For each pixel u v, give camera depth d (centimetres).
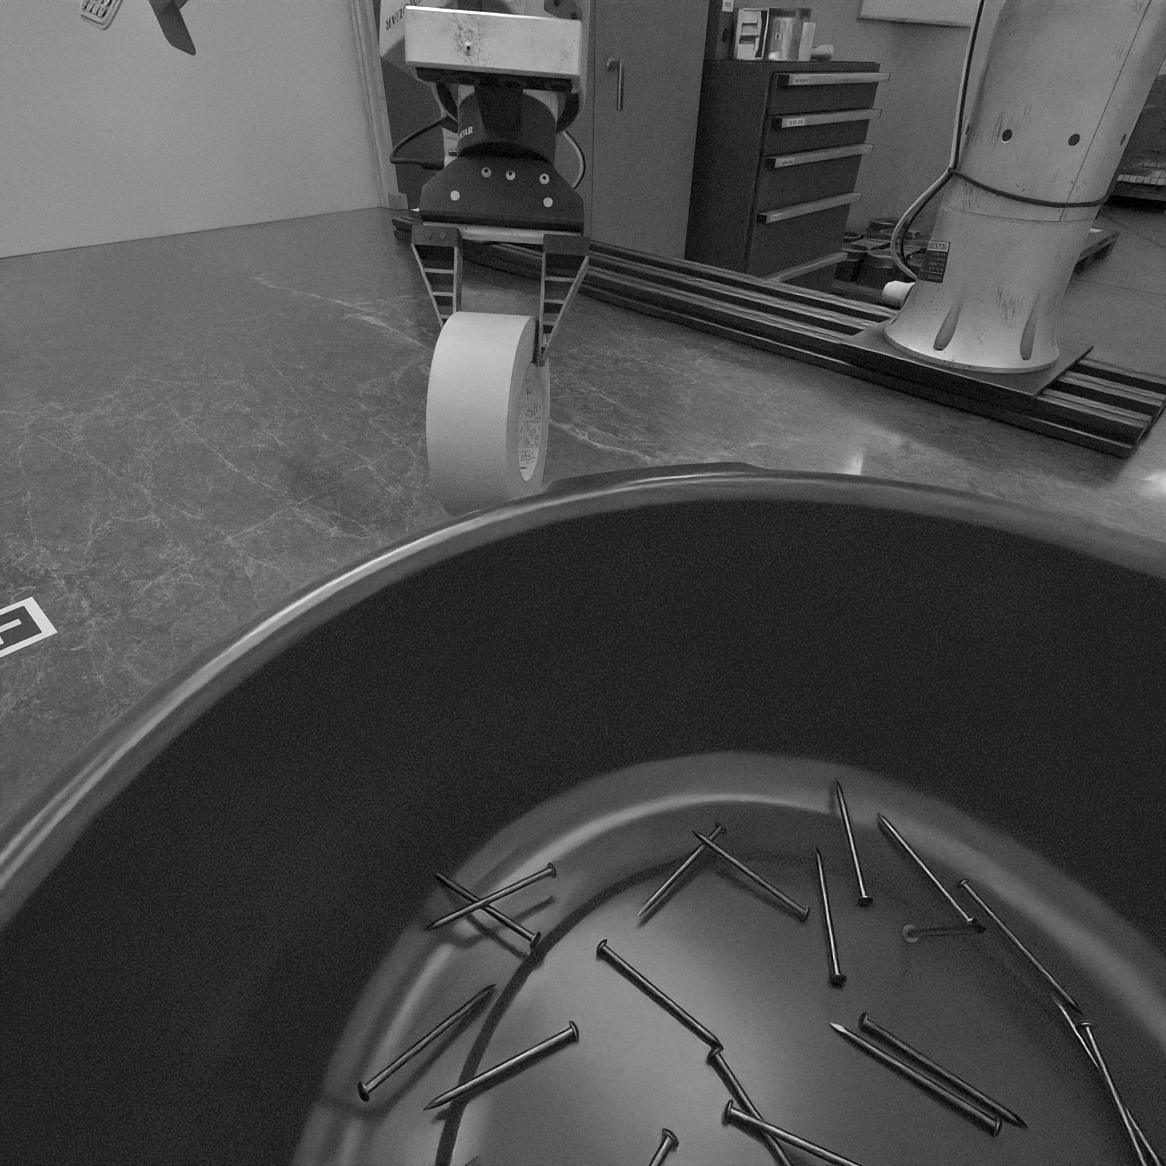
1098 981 24.6
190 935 16.8
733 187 222.5
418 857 25.4
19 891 13.0
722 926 25.7
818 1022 23.2
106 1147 14.3
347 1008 22.6
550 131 42.2
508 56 34.8
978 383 60.9
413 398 64.5
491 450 39.6
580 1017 23.3
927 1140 20.8
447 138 99.9
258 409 62.1
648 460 55.5
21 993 12.8
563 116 46.2
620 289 87.1
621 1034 22.9
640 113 189.6
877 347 67.0
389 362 71.7
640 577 26.2
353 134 130.0
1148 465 56.2
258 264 102.2
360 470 53.5
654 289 84.0
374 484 51.8
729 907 26.3
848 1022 23.3
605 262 94.8
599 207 193.9
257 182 122.2
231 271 98.9
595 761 29.9
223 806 17.6
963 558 24.8
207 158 115.4
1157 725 23.1
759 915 26.1
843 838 28.9
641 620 27.2
